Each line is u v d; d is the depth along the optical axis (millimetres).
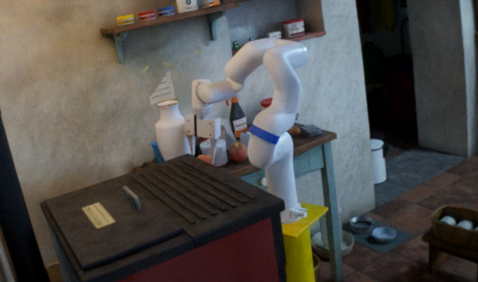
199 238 1036
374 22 4342
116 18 1986
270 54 1453
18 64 1926
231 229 1068
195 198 1225
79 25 2012
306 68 2534
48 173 2028
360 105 2733
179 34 2207
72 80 2026
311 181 2640
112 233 1091
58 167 2043
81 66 2036
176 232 1049
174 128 1920
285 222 1596
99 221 1165
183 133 1935
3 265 1417
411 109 3796
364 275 2271
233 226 1069
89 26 2030
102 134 2107
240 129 2273
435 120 3469
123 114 2138
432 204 2769
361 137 2763
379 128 4237
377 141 3217
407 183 3108
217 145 1970
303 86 2538
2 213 1192
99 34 2052
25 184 1992
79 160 2078
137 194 1289
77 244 1066
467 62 3133
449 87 3284
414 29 3442
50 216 1280
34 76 1958
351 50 2655
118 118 2130
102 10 2045
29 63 1944
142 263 985
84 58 2038
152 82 2179
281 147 1543
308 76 2545
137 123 2171
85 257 1002
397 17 4087
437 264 2166
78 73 2034
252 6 2612
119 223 1136
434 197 2845
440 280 2087
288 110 1496
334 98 2640
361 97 2729
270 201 1127
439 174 3124
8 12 1887
